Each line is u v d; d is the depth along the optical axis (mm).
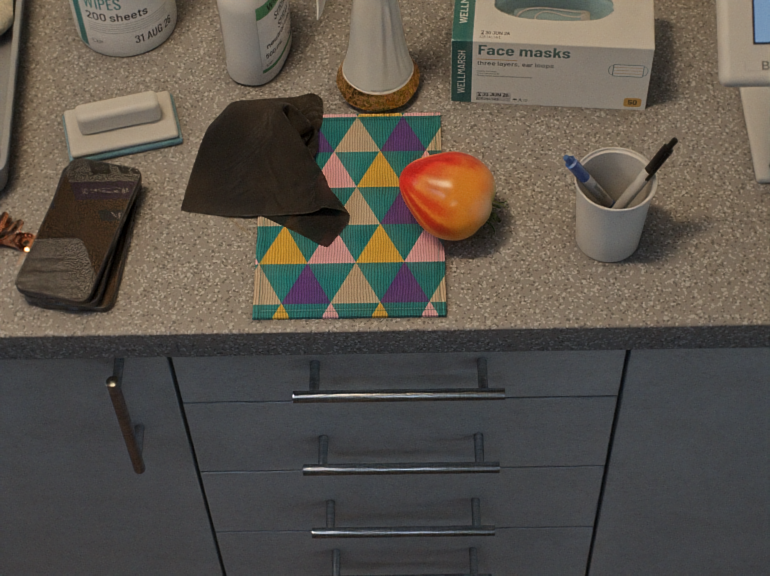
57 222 1402
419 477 1659
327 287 1381
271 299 1375
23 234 1425
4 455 1616
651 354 1465
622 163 1374
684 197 1438
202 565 1832
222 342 1373
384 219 1425
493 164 1467
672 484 1674
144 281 1395
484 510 1722
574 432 1583
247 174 1448
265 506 1712
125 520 1737
